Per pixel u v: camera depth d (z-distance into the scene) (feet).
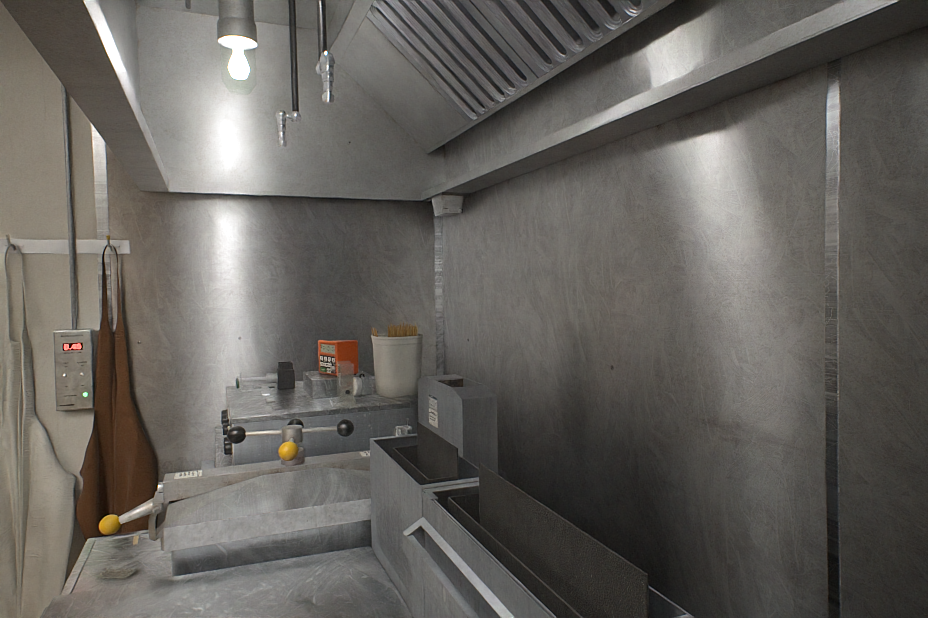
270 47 8.100
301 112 8.251
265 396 7.215
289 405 6.648
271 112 8.120
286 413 6.239
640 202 5.016
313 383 6.969
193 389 8.192
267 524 4.684
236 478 5.102
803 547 3.733
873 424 3.319
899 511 3.216
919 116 3.076
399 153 8.724
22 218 7.505
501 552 2.904
